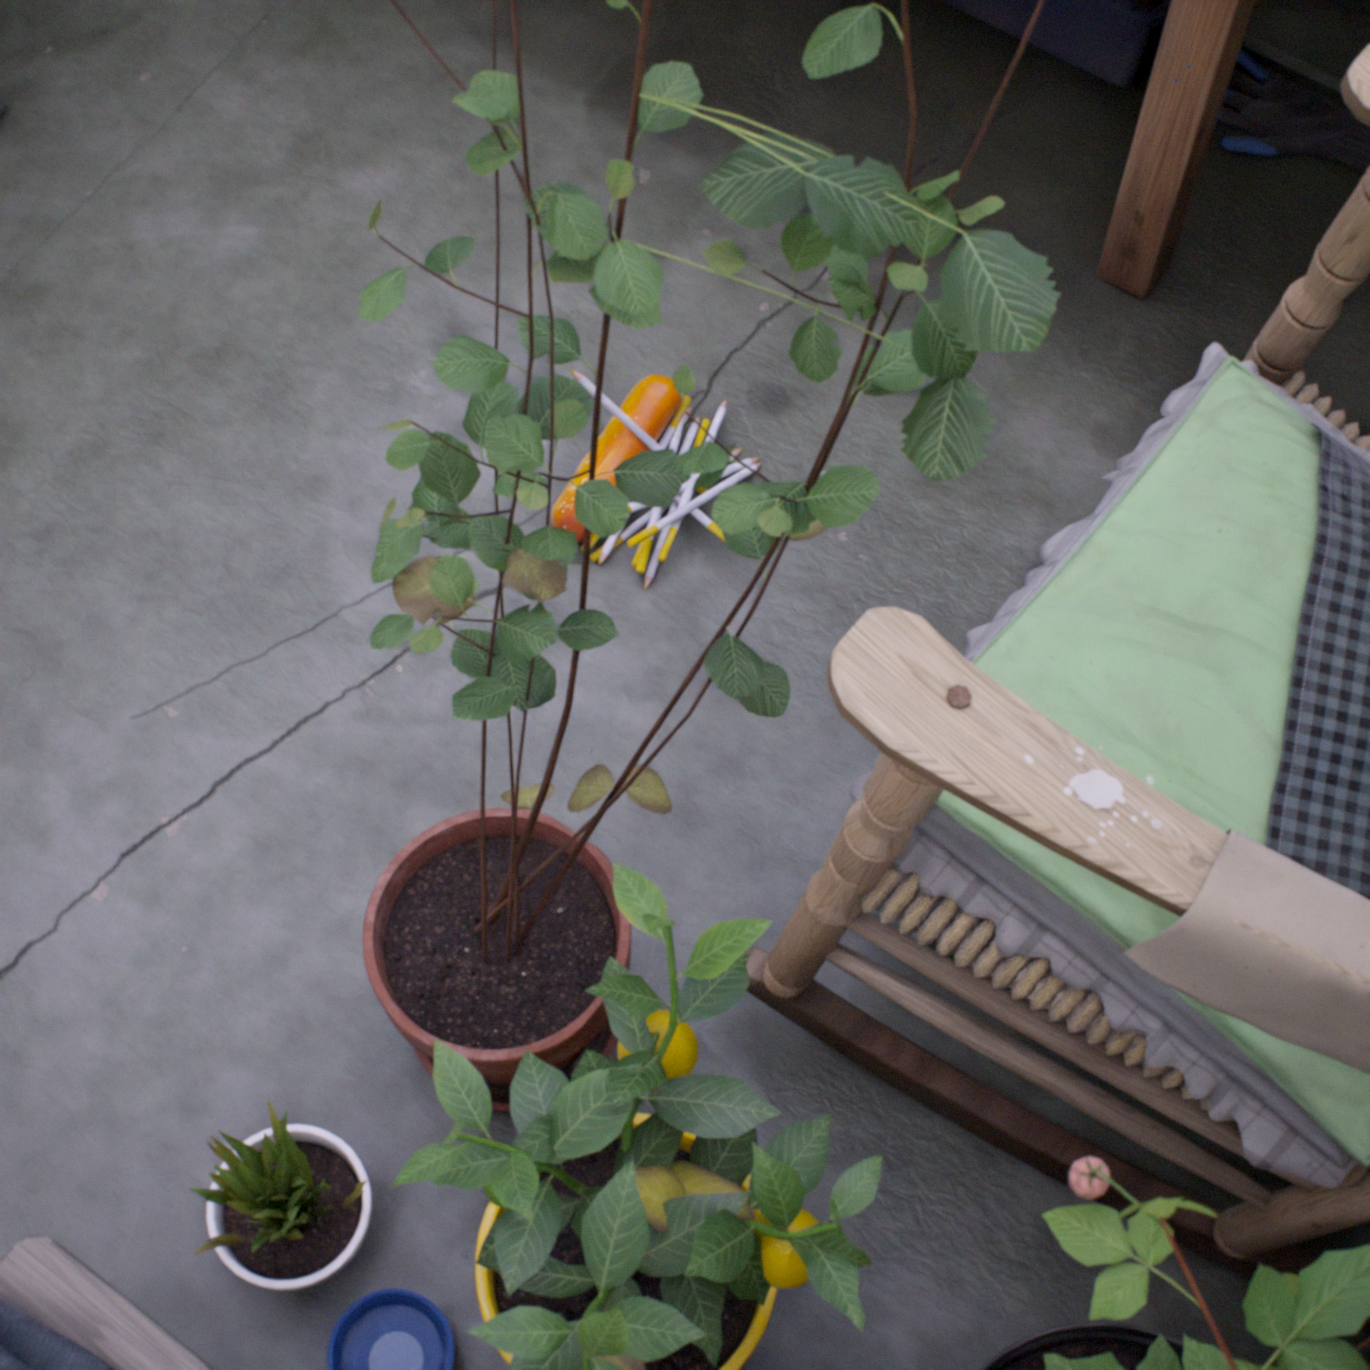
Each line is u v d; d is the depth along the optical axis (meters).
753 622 1.863
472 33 2.236
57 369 2.009
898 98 2.186
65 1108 1.639
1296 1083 1.195
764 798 1.776
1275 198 2.116
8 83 2.203
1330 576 1.293
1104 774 1.023
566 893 1.536
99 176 2.135
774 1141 1.217
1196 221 2.100
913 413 0.934
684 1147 1.454
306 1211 1.526
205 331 2.031
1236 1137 1.347
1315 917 1.004
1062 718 1.246
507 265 2.071
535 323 1.015
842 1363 1.541
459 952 1.512
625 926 1.498
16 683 1.833
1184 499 1.325
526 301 2.048
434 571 1.070
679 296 2.051
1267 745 1.247
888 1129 1.631
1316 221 2.100
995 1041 1.447
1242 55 2.199
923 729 1.024
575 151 2.148
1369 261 1.347
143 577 1.889
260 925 1.718
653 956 1.704
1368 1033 1.025
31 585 1.885
